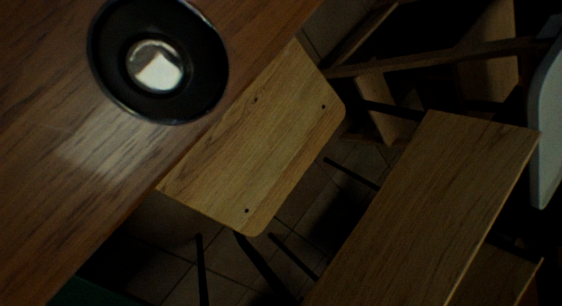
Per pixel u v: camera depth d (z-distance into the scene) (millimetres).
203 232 1003
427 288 360
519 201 1723
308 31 1028
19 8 112
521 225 1947
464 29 1043
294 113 550
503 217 2026
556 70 493
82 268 816
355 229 458
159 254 934
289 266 1307
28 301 140
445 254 371
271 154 545
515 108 645
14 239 131
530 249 2174
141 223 873
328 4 1046
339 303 402
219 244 1055
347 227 1484
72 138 133
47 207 135
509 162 377
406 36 1246
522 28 906
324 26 1062
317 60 1085
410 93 1482
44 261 140
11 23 112
